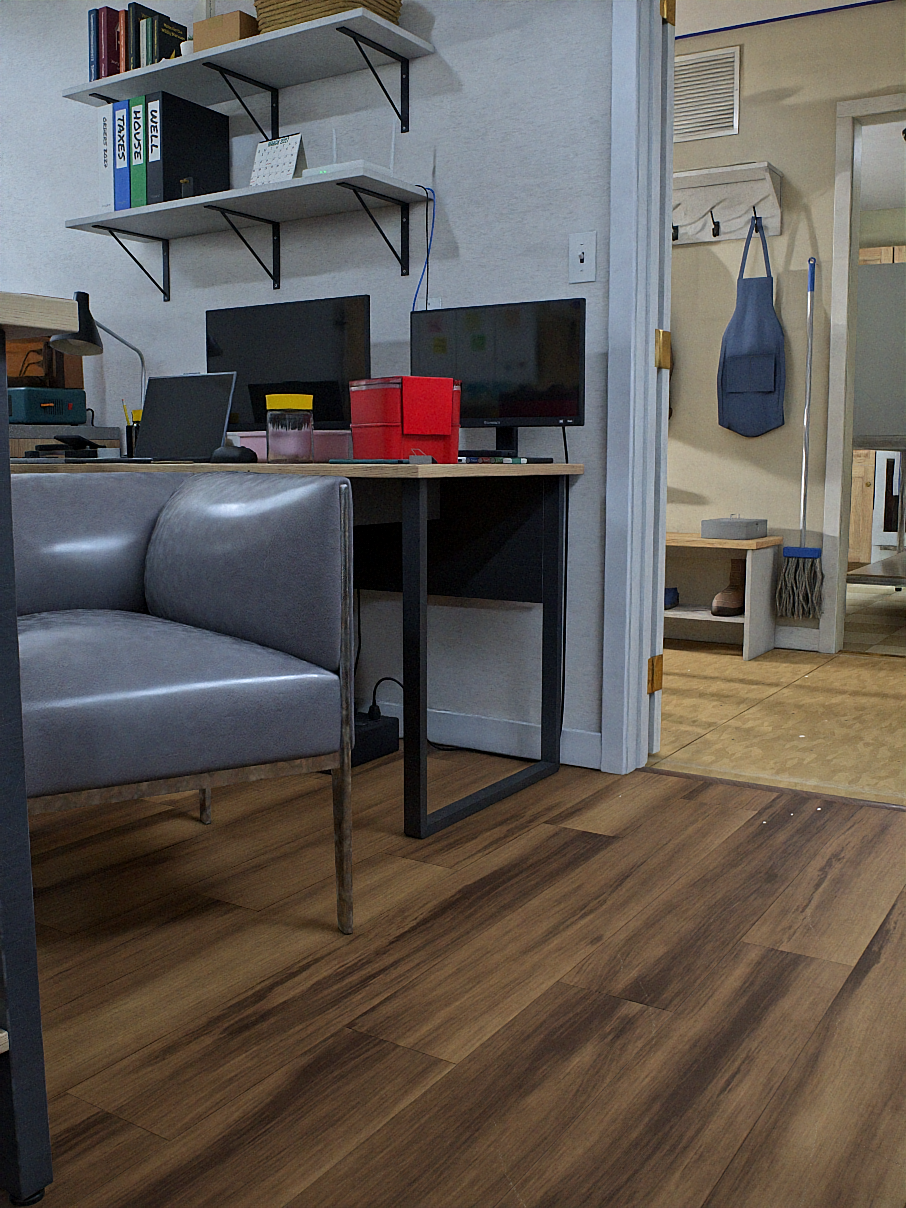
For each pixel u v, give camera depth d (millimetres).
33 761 1495
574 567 2734
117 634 1679
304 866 2096
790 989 1601
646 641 2729
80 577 1990
